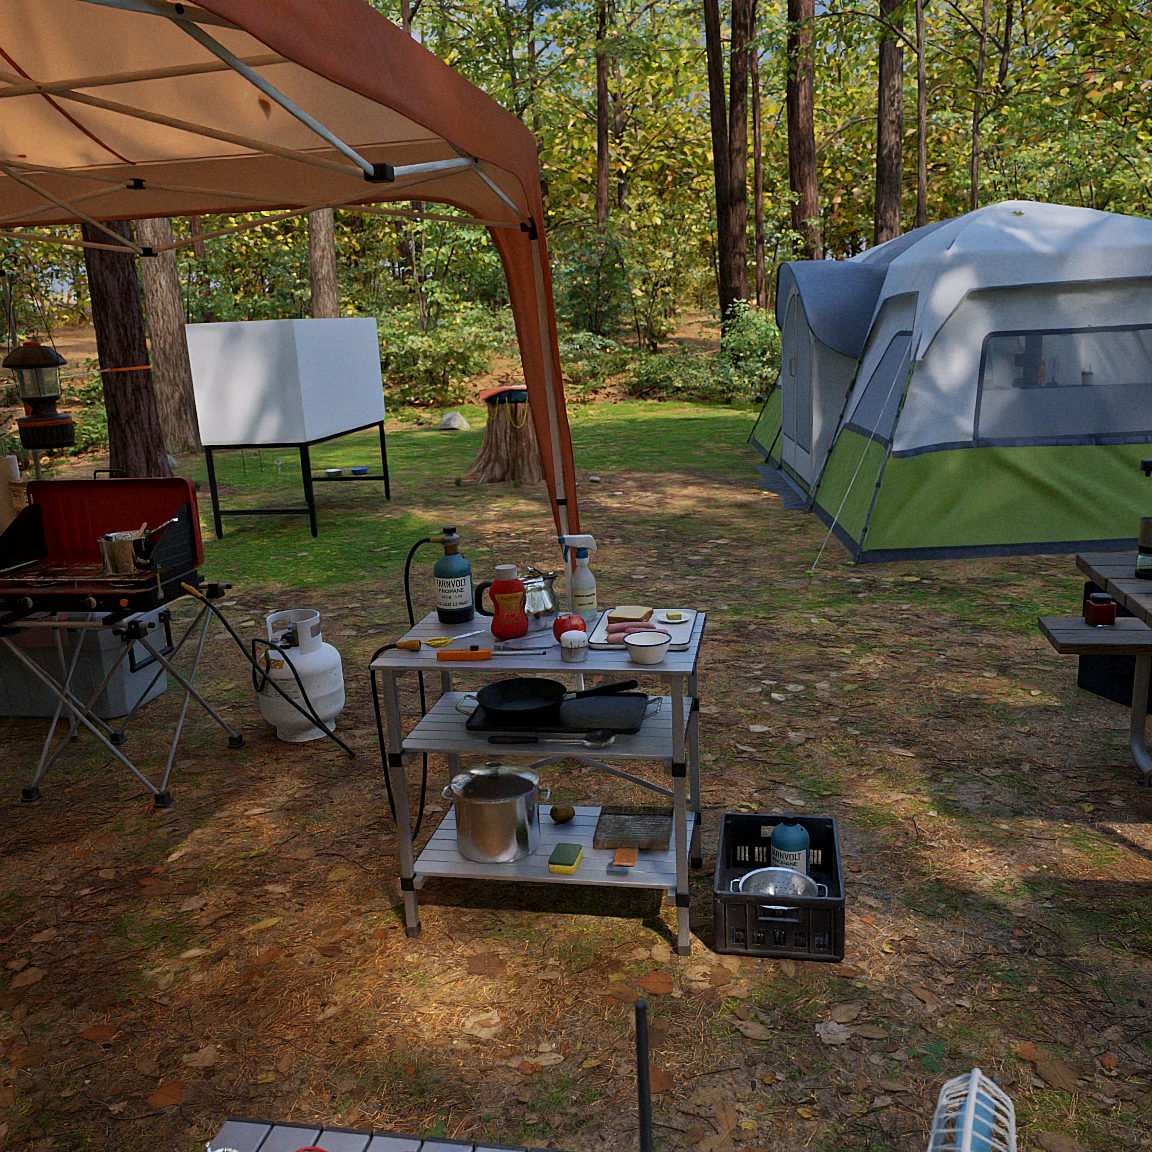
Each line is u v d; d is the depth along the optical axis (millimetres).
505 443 9759
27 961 2542
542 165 44101
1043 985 2272
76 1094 2090
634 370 19711
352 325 8236
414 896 2544
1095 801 3079
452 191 3651
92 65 3173
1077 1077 2002
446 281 30147
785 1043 2129
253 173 3760
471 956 2470
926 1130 1892
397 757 2442
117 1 1293
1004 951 2396
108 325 9391
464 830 2566
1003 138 27143
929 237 7490
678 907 2409
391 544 7211
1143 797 3092
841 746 3545
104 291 9342
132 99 3325
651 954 2441
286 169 3735
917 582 5578
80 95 2241
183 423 13486
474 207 3653
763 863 2772
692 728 2722
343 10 1925
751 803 3165
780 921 2373
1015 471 6176
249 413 7409
